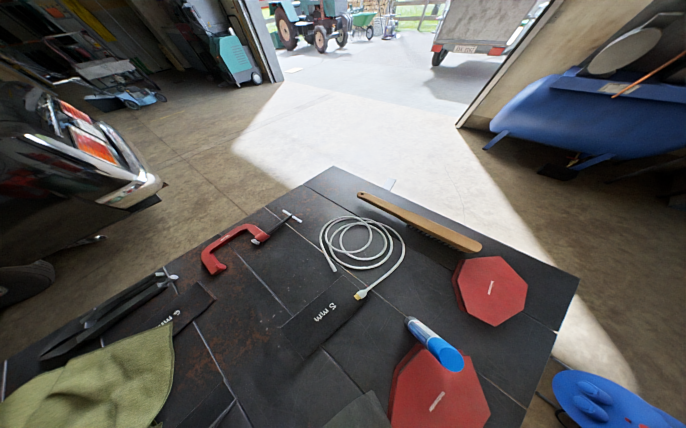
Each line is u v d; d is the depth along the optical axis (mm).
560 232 1071
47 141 683
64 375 213
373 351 215
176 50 4090
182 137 2244
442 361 142
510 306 219
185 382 211
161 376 215
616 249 985
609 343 752
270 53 2862
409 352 210
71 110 1266
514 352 204
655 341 745
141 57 4373
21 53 4874
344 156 1719
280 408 192
